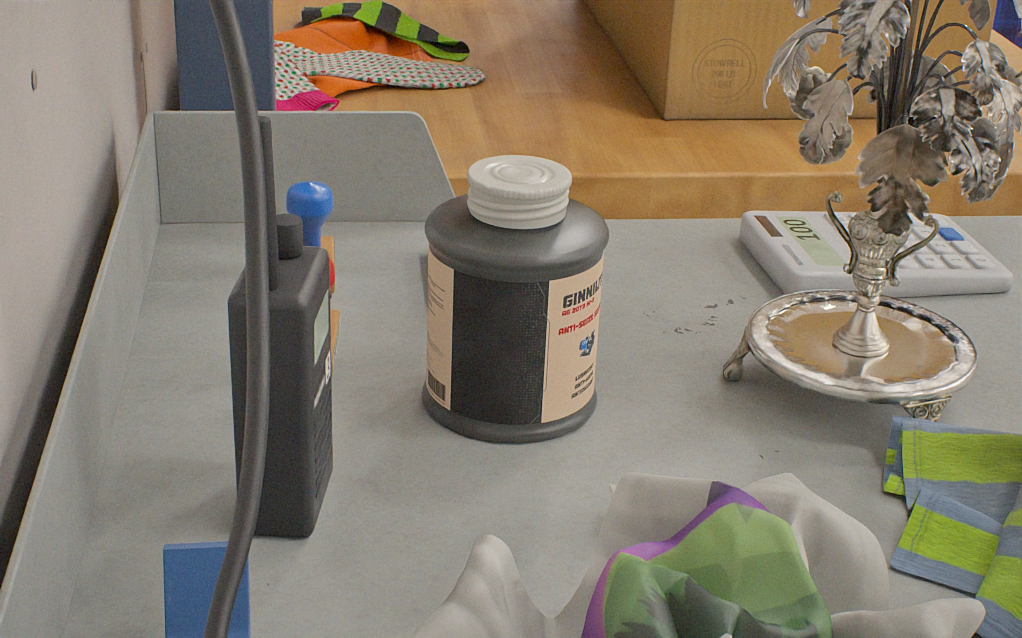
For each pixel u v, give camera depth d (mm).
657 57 1189
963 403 787
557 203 707
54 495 576
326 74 1210
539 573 640
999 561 628
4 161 612
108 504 675
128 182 822
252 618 606
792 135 1158
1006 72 721
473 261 694
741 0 1141
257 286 464
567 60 1314
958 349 774
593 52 1339
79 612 605
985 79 661
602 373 802
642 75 1242
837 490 707
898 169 688
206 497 682
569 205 741
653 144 1128
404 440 733
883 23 673
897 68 719
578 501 691
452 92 1222
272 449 633
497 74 1270
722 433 750
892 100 727
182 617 570
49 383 702
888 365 762
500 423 729
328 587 626
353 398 768
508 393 722
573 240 705
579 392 740
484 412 729
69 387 618
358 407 760
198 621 571
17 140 638
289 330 607
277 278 609
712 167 1088
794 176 1087
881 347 771
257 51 1022
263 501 645
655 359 819
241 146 462
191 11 1005
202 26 1011
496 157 734
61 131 745
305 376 618
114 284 747
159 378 780
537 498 692
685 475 714
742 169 1087
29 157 663
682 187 1081
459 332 717
